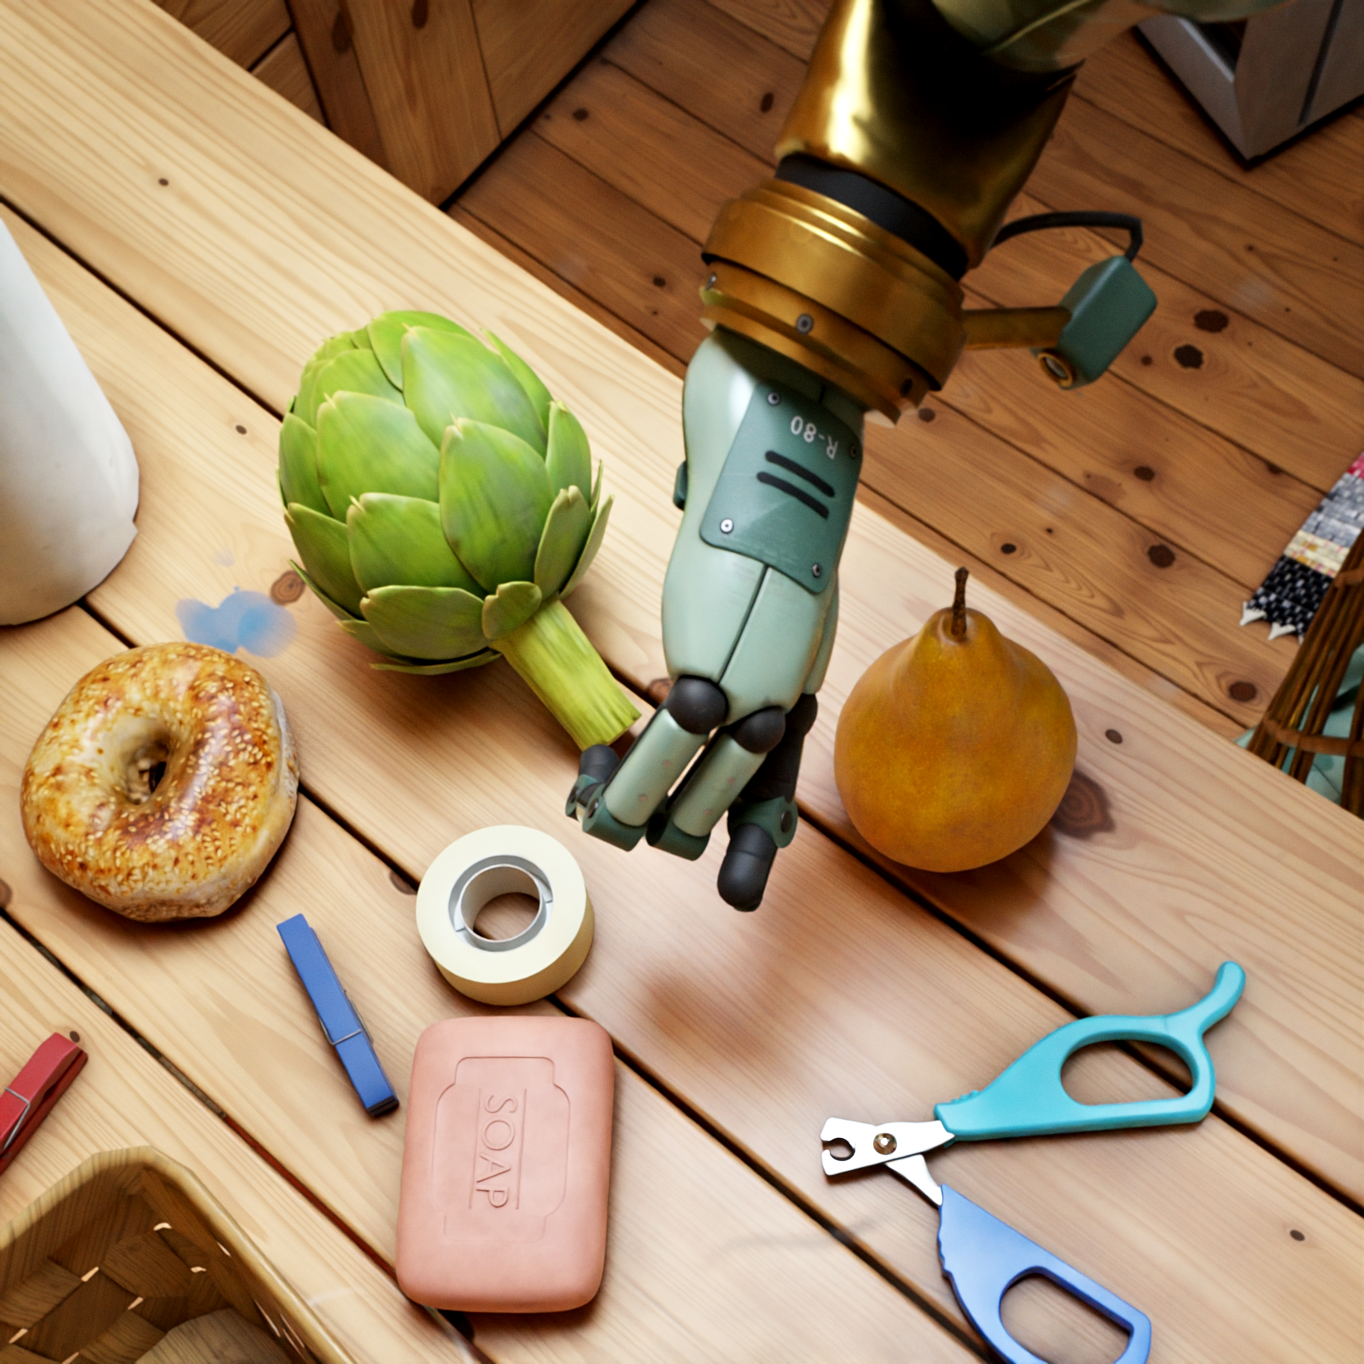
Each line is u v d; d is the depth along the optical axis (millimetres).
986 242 410
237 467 636
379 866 578
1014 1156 515
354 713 598
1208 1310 493
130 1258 499
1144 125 1503
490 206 1587
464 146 1555
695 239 1542
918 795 494
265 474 633
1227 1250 497
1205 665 1345
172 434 645
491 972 538
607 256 1551
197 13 1288
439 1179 511
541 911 544
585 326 631
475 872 556
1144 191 1484
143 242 673
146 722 576
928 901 546
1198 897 531
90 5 711
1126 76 1520
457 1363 521
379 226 659
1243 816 537
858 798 510
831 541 425
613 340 628
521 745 584
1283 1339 487
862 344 402
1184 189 1478
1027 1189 511
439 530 515
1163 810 541
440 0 1445
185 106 689
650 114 1590
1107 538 1392
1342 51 1405
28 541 595
